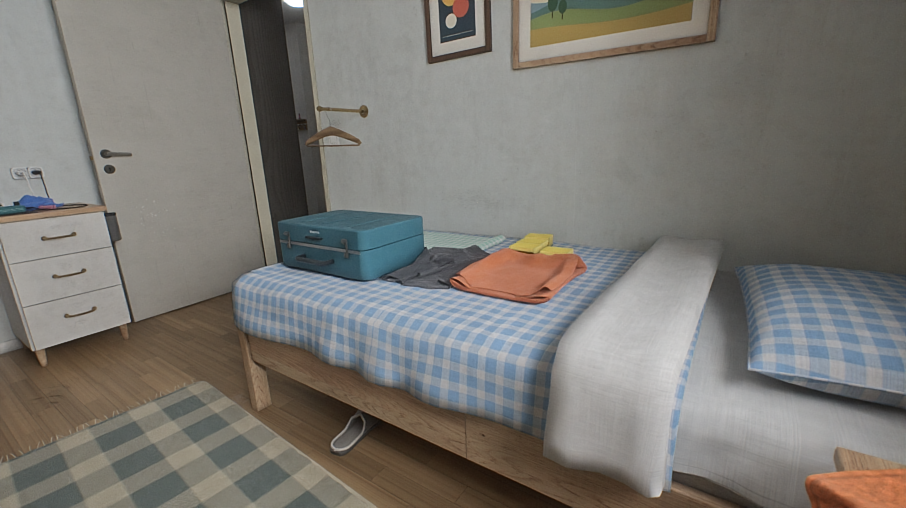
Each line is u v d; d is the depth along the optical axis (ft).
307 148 17.436
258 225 10.497
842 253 4.200
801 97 4.108
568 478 2.824
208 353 6.901
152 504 3.903
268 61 10.937
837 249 4.214
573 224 5.728
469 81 6.133
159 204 8.448
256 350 4.988
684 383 2.332
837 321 2.487
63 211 6.537
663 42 4.603
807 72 4.043
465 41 5.987
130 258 8.119
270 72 11.015
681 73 4.628
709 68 4.474
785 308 2.745
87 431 5.005
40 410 5.497
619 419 2.215
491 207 6.409
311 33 7.764
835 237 4.202
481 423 3.166
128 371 6.420
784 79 4.150
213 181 9.304
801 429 2.110
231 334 7.600
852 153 3.992
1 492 4.118
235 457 4.469
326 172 8.397
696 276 3.428
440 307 3.580
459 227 6.841
